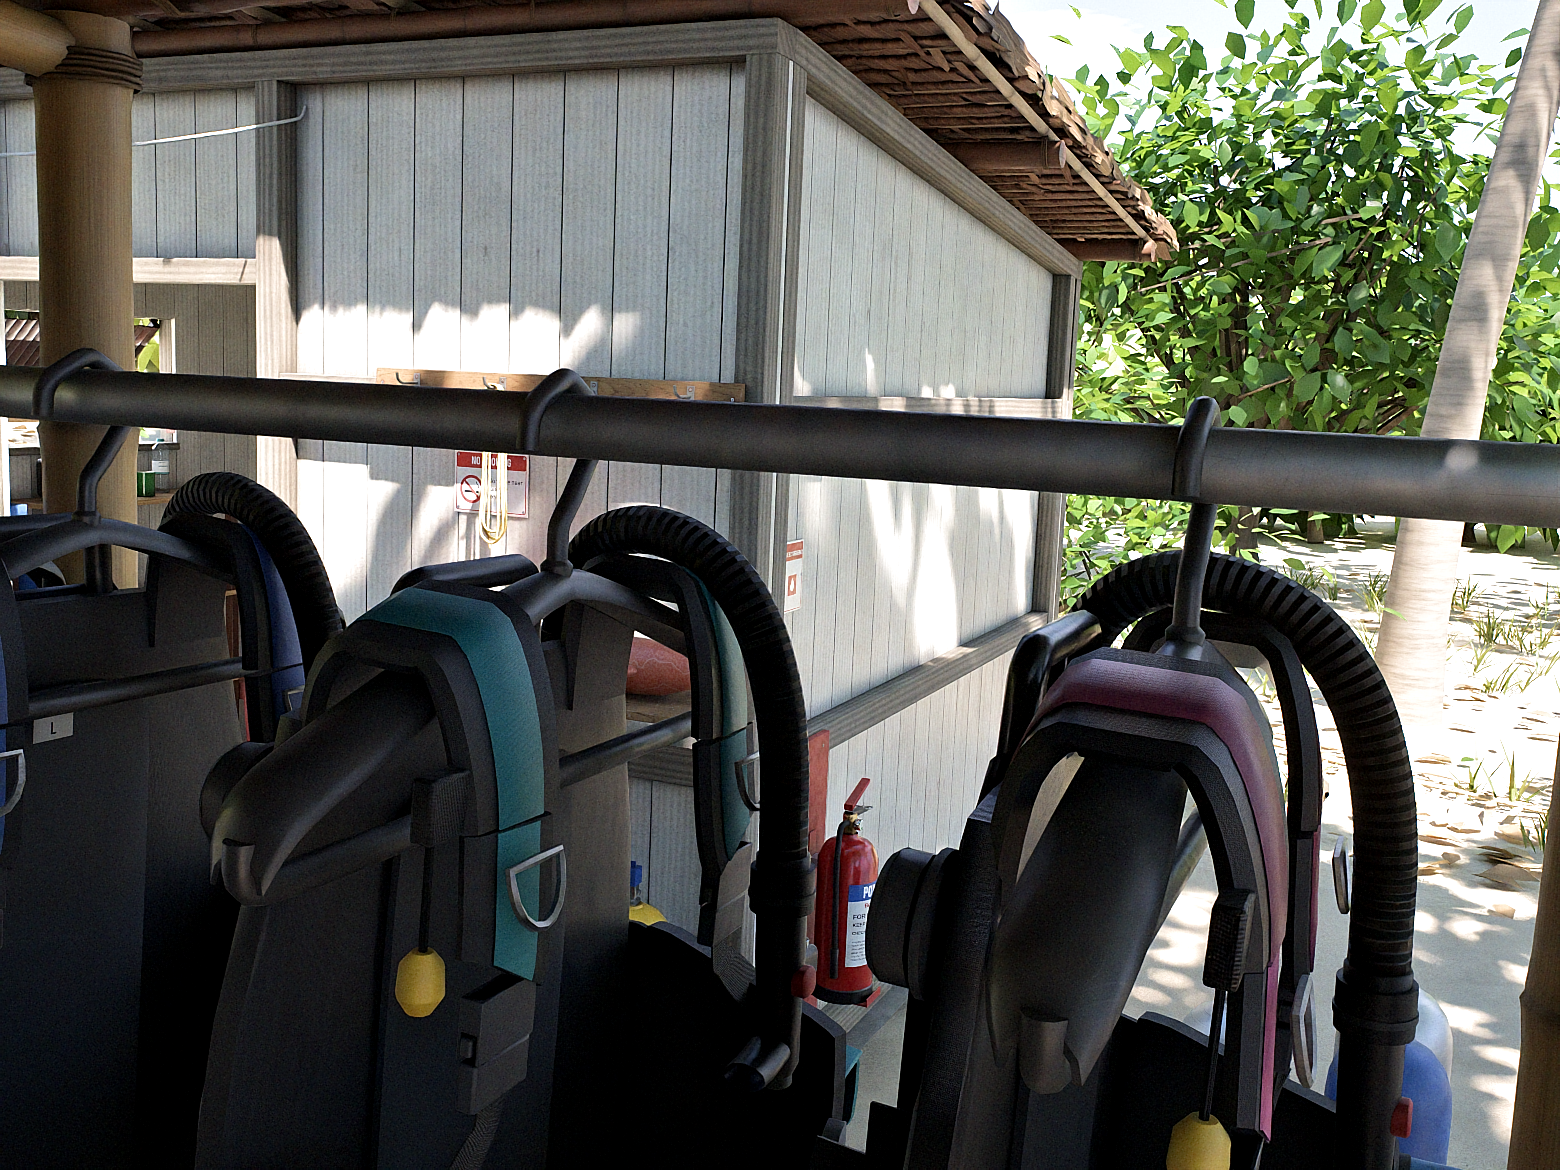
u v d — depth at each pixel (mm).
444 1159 827
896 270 3961
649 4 3142
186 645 1075
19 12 1290
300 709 691
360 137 3551
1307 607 730
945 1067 558
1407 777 721
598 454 767
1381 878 724
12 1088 984
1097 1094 830
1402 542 8541
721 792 878
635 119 3244
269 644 1016
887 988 4261
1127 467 650
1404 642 8495
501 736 670
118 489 1413
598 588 813
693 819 3373
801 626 3595
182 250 3820
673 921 3425
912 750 4470
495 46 3288
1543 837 6171
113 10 1334
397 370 3469
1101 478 657
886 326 3932
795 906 872
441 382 3422
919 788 4568
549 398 761
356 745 636
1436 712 8528
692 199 3208
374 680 681
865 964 3505
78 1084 1035
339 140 3578
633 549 905
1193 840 729
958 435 681
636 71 3230
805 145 3354
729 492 3247
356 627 685
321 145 3602
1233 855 526
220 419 864
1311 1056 558
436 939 789
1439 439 609
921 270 4141
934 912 568
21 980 977
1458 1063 4153
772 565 3243
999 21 3457
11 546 884
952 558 4656
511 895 659
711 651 858
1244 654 746
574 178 3322
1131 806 534
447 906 794
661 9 3132
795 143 3144
